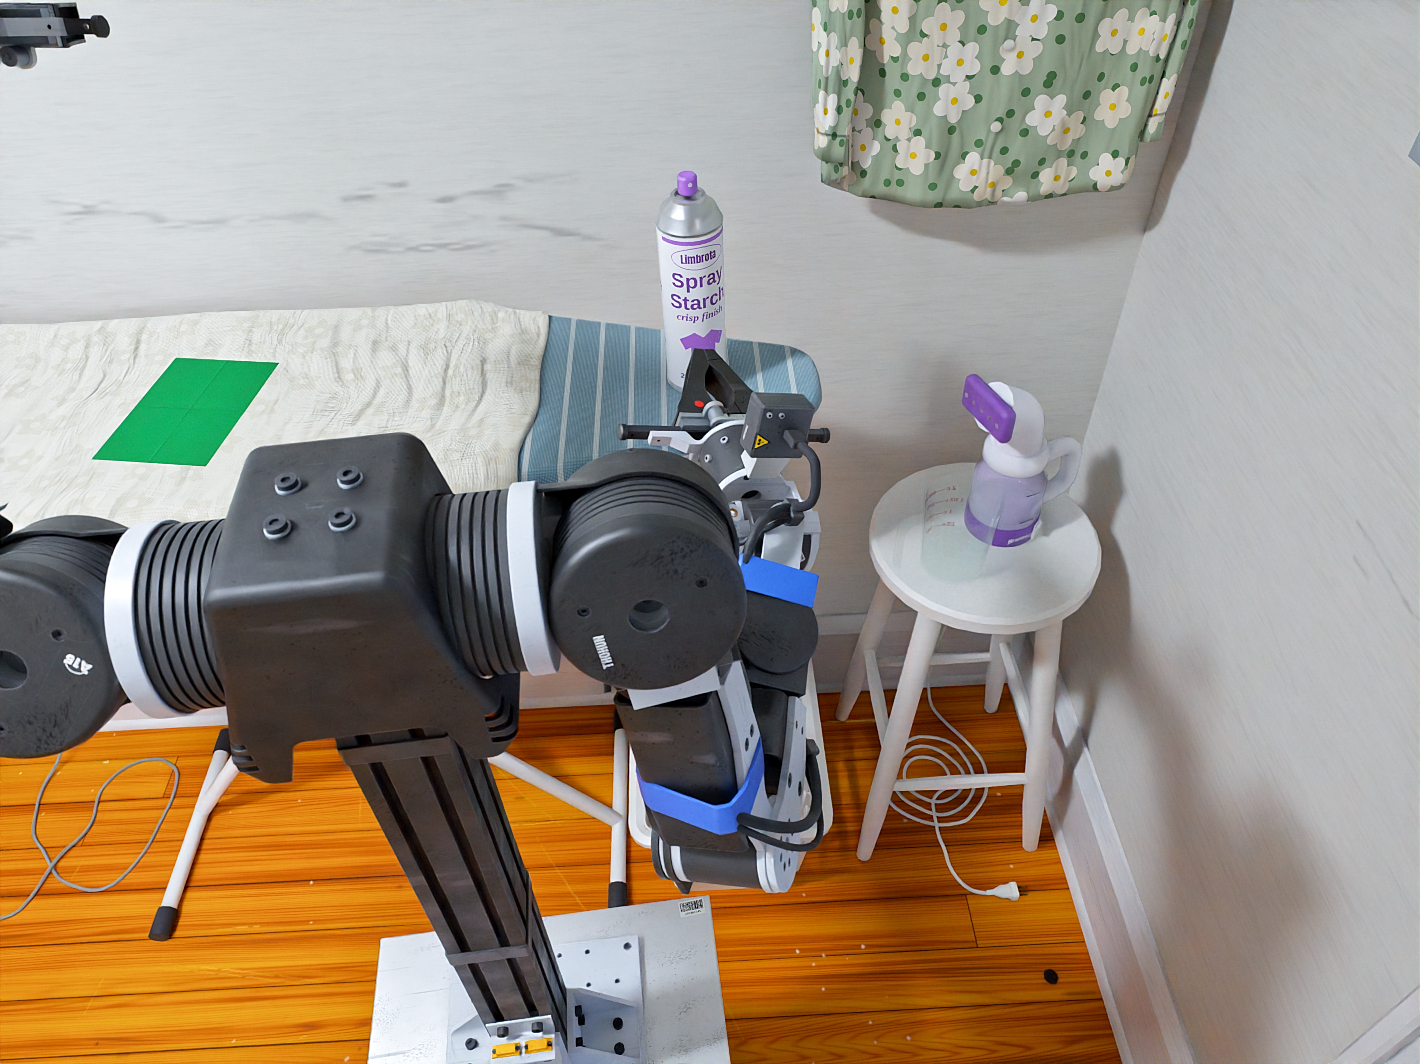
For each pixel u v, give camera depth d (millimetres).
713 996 1071
